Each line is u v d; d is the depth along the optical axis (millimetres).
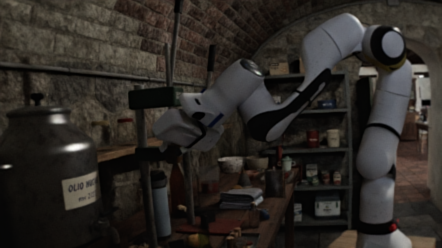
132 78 1596
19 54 942
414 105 9657
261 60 3768
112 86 1462
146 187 1016
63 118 683
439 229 2785
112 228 650
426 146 8093
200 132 880
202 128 888
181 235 1258
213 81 2863
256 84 809
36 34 1006
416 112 9240
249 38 3270
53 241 593
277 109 827
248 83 797
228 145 3199
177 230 1282
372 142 864
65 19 1123
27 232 577
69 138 649
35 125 628
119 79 1518
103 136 1382
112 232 646
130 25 1538
